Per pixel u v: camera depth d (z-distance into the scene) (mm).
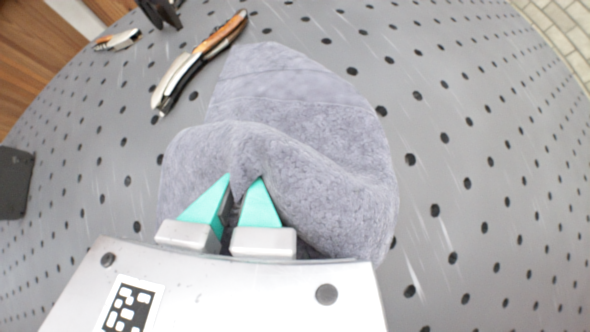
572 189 107
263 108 130
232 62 160
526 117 136
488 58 159
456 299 104
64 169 159
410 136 139
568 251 92
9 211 124
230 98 140
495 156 129
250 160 84
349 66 158
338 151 116
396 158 136
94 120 171
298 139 125
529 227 108
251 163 84
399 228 124
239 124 102
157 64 179
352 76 155
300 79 128
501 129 135
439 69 155
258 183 91
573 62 536
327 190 75
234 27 162
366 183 93
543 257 97
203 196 82
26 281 123
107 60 200
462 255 113
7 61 296
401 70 155
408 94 149
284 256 58
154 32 199
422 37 167
